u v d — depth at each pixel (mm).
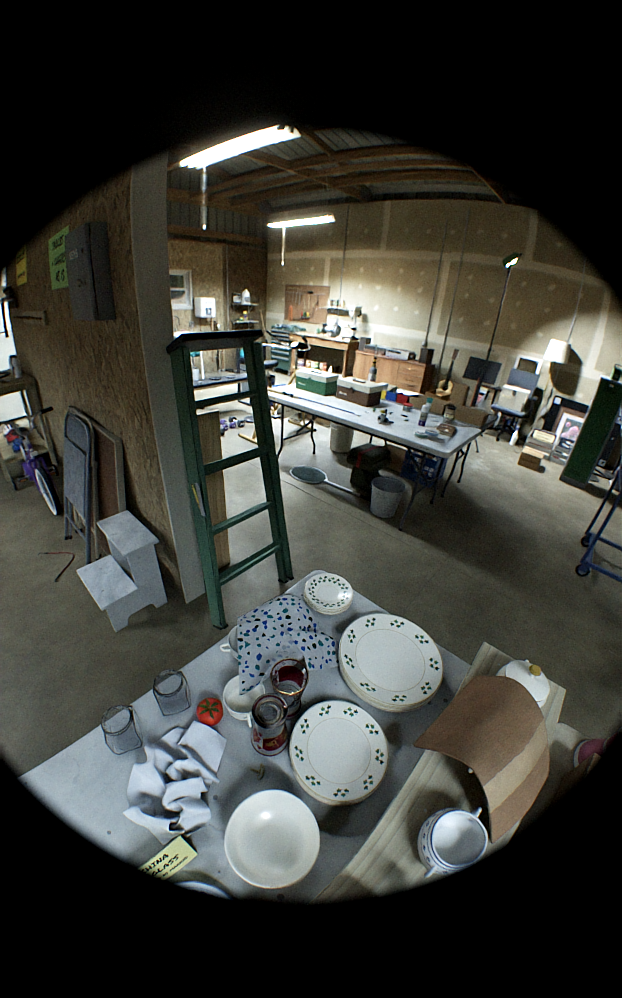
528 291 4165
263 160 3544
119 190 930
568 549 2555
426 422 2583
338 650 837
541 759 495
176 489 1530
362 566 2256
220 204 5690
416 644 856
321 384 3014
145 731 662
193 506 1471
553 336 4186
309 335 6255
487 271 4410
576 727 1358
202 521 1477
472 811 458
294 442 4039
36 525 2382
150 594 1774
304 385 3138
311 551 2353
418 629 882
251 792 587
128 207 930
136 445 1552
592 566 2191
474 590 2123
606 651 1721
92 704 1365
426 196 4564
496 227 4055
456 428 2520
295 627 850
